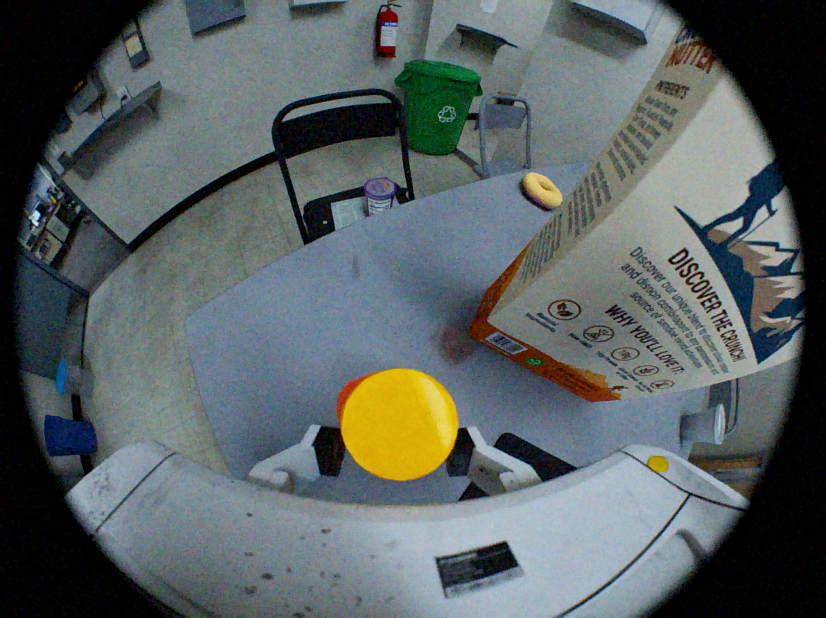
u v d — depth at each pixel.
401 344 0.222
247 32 0.455
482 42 1.154
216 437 0.155
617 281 0.081
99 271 0.831
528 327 0.159
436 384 0.073
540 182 0.338
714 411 0.124
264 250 1.085
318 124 0.477
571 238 0.091
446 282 0.256
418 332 0.229
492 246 0.287
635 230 0.058
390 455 0.062
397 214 0.292
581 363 0.156
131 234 0.874
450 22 0.903
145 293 0.868
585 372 0.163
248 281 0.230
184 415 0.672
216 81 0.617
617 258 0.073
